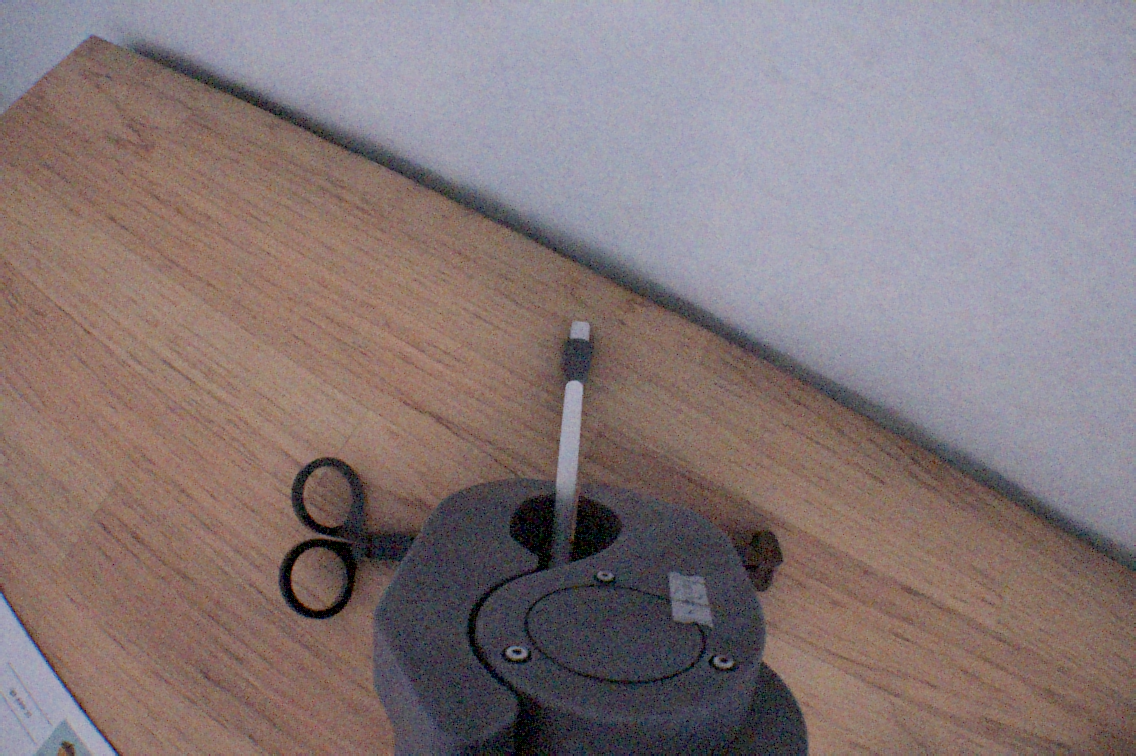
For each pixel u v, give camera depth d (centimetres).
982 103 14.2
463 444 23.6
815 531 23.2
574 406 21.4
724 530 23.0
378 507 22.3
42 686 17.9
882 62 14.9
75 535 20.5
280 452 22.8
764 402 25.3
